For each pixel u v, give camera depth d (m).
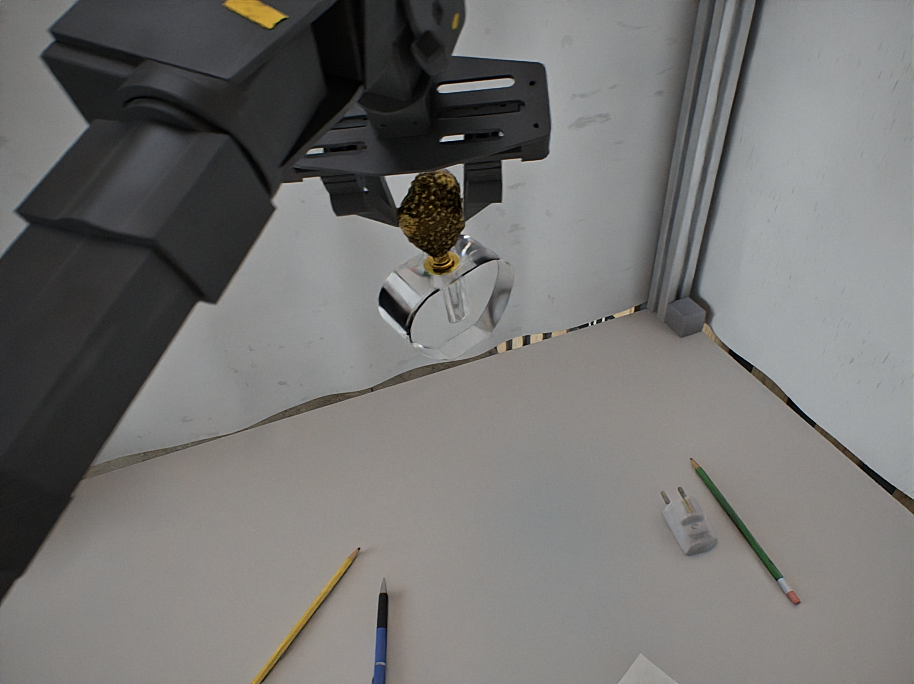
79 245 0.144
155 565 0.628
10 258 0.146
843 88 0.584
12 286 0.141
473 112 0.326
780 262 0.712
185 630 0.573
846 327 0.645
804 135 0.635
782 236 0.698
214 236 0.152
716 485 0.663
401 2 0.216
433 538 0.633
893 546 0.597
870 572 0.579
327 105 0.202
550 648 0.541
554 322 0.870
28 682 0.546
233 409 0.745
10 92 0.490
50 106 0.504
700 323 0.849
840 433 0.694
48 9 0.467
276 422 0.773
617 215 0.796
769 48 0.647
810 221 0.661
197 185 0.144
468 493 0.673
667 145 0.764
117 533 0.660
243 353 0.712
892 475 0.647
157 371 0.682
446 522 0.646
